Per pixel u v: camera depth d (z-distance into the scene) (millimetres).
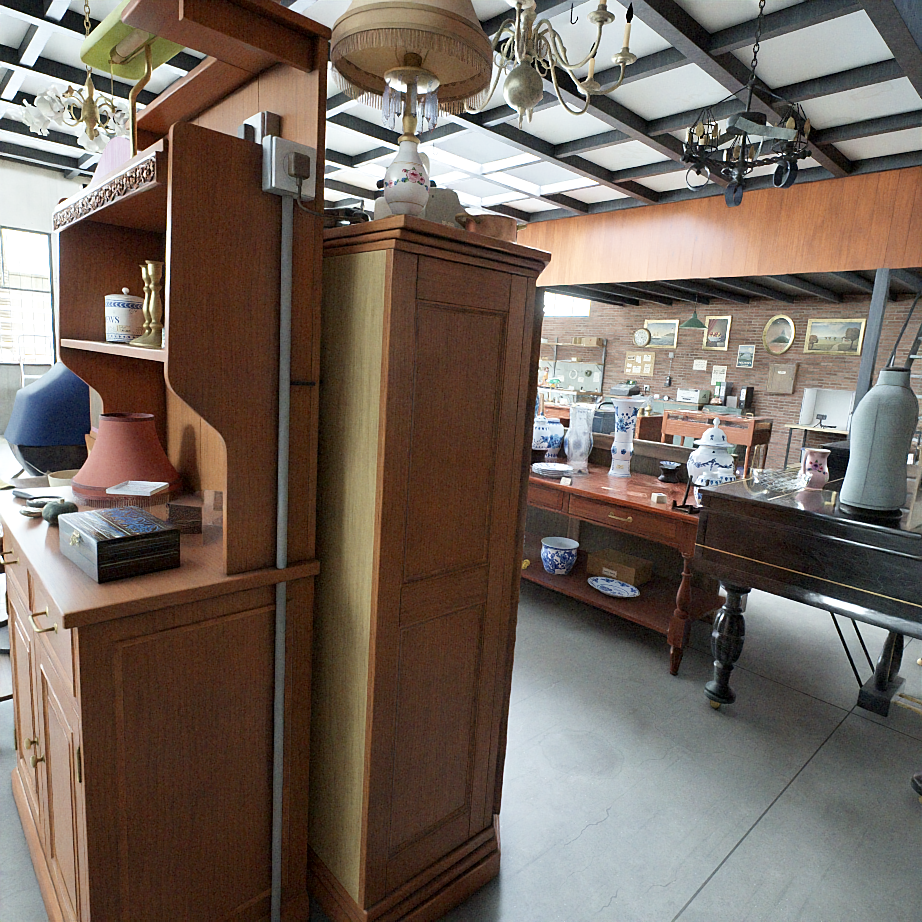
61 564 1199
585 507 3071
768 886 1670
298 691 1360
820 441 8568
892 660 2639
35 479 2598
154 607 1089
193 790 1227
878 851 1821
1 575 3411
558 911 1551
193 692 1192
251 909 1372
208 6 1027
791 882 1688
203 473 1724
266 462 1215
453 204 1471
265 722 1315
